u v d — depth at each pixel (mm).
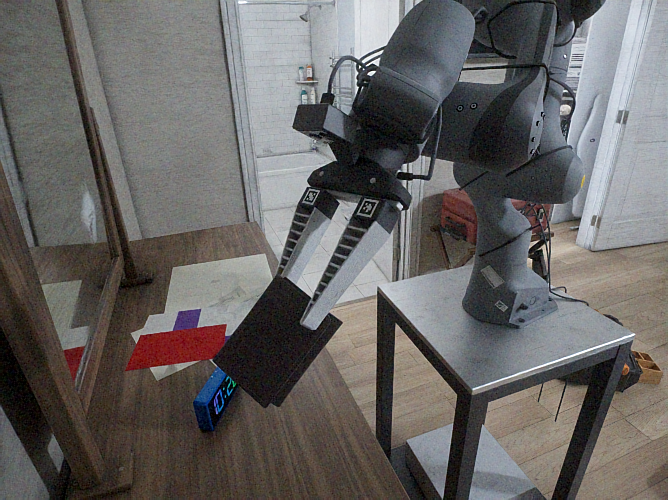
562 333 854
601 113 3275
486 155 443
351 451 641
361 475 602
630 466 1490
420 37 397
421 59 395
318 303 360
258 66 4437
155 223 1924
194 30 1671
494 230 829
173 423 704
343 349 2183
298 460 629
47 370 489
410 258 2553
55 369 501
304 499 572
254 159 1962
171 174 1863
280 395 394
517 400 1808
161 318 1004
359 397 1864
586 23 3475
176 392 772
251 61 4392
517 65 454
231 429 688
